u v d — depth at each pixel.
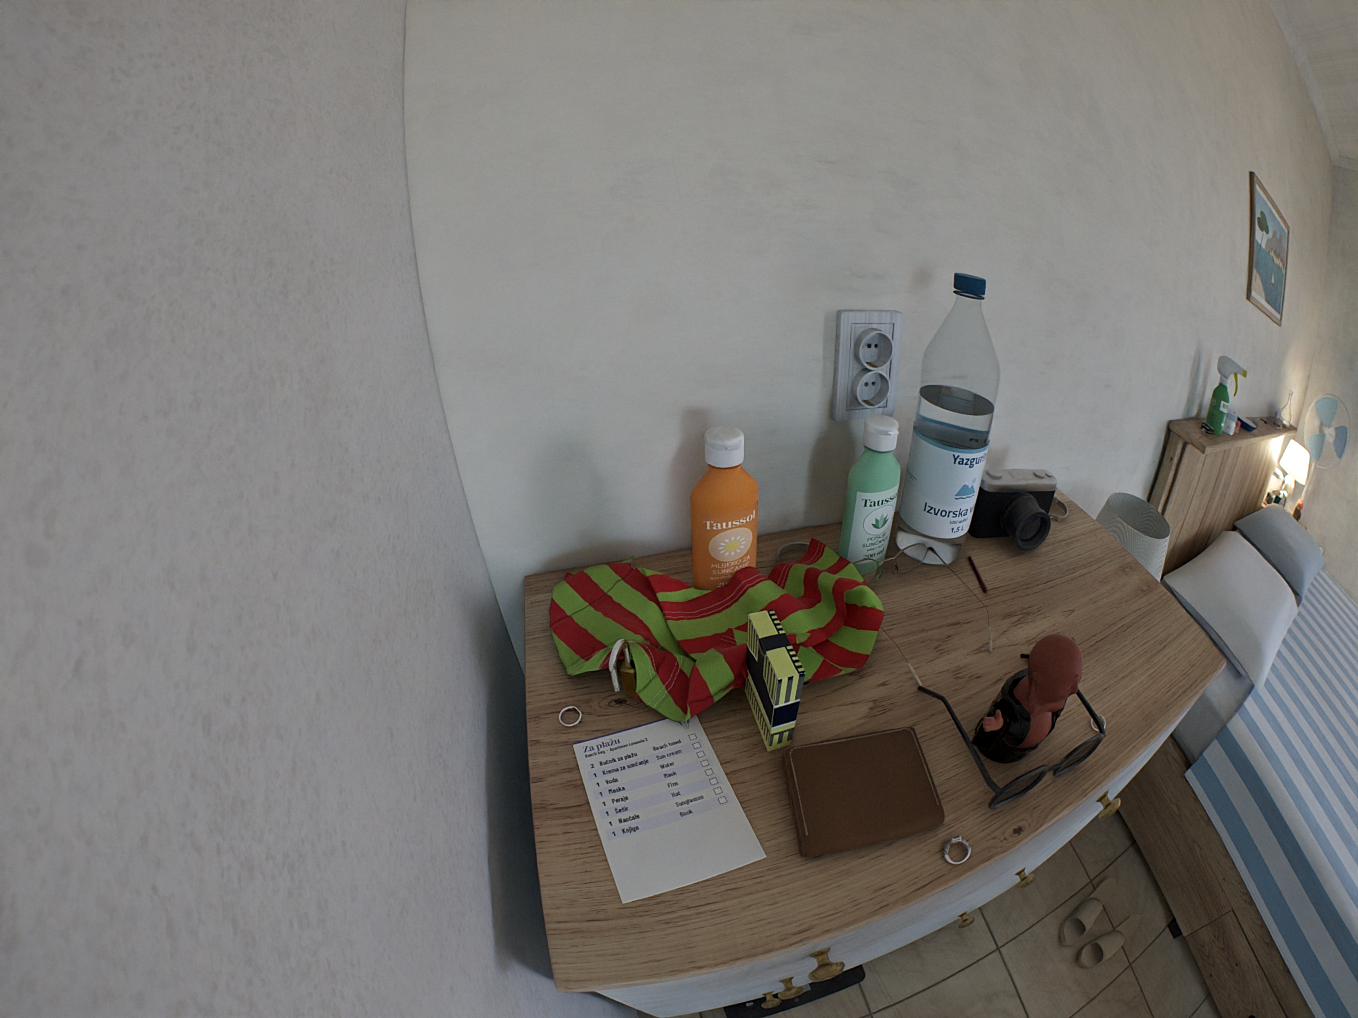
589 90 0.342
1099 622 0.463
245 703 0.125
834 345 0.531
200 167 0.084
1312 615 0.629
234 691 0.120
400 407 0.348
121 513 0.076
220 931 0.063
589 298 0.457
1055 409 0.644
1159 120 0.351
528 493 0.553
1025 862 0.489
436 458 0.437
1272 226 0.453
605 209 0.413
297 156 0.155
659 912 0.293
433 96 0.308
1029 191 0.448
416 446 0.381
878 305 0.513
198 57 0.051
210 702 0.105
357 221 0.251
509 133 0.351
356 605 0.237
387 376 0.322
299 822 0.132
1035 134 0.399
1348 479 0.772
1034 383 0.610
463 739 0.366
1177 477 0.757
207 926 0.059
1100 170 0.425
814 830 0.322
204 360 0.117
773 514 0.635
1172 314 0.587
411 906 0.189
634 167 0.395
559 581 0.590
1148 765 0.800
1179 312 0.587
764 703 0.392
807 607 0.514
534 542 0.587
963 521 0.537
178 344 0.100
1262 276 0.551
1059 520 0.624
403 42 0.256
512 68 0.311
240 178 0.113
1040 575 0.541
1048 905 0.773
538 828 0.350
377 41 0.203
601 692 0.461
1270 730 0.464
